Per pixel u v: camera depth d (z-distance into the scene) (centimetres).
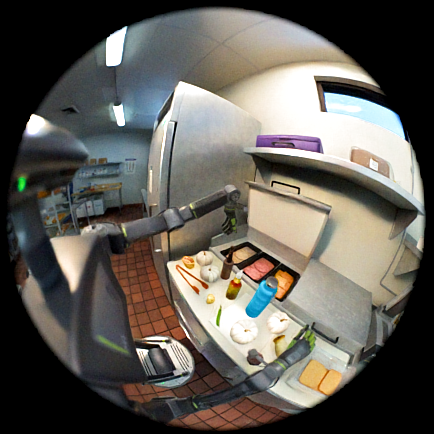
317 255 63.3
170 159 58.0
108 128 195.4
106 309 11.3
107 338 6.6
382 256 19.4
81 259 10.6
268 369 12.7
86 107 61.1
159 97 123.6
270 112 72.4
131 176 355.7
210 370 49.9
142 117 191.5
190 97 44.4
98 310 8.8
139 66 39.3
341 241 48.6
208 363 57.4
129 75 47.9
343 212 46.9
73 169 7.4
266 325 36.0
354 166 23.3
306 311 32.6
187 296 48.5
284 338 25.9
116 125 195.2
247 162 88.1
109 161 281.7
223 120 62.1
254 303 38.9
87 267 10.6
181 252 81.9
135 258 175.1
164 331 82.9
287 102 56.8
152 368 32.2
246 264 75.5
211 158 69.2
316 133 49.9
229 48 31.1
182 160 59.4
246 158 86.0
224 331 34.1
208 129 59.8
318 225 51.3
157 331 80.3
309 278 47.8
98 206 259.1
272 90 61.1
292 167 72.3
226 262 58.7
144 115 183.3
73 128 93.1
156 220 41.2
